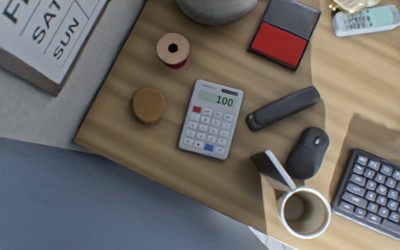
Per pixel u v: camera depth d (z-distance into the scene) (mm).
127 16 732
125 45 755
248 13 765
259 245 645
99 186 462
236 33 757
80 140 723
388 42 752
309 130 701
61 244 203
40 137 606
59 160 523
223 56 750
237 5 660
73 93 652
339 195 688
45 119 594
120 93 738
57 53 510
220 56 750
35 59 465
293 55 734
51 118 614
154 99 706
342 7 732
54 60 511
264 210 698
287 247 1393
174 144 721
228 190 705
